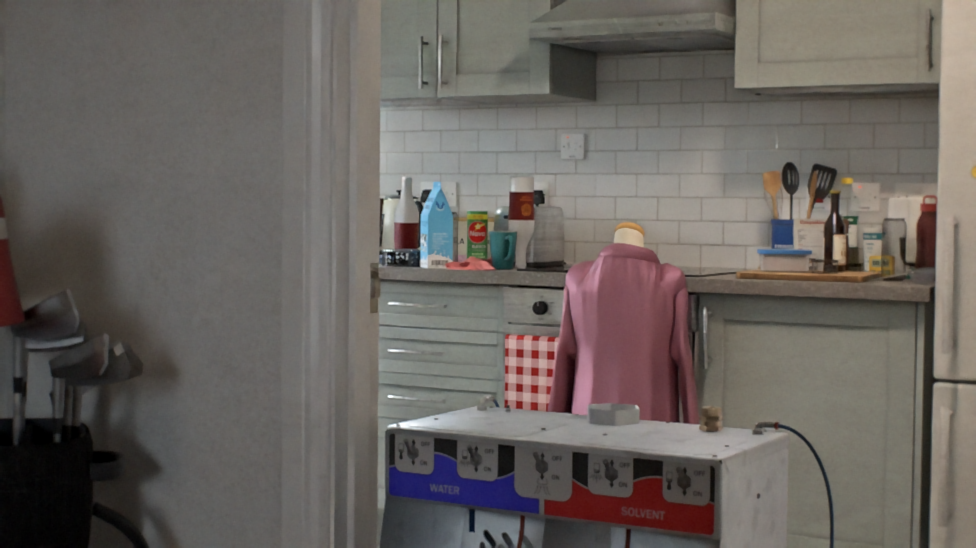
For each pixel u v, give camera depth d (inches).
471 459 72.71
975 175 146.09
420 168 209.54
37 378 86.29
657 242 192.38
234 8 78.38
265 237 77.88
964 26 146.30
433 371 182.91
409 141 210.28
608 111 195.14
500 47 188.20
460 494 73.26
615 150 194.84
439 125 207.79
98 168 83.44
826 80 167.65
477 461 72.61
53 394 71.89
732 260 187.49
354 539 77.15
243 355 78.85
